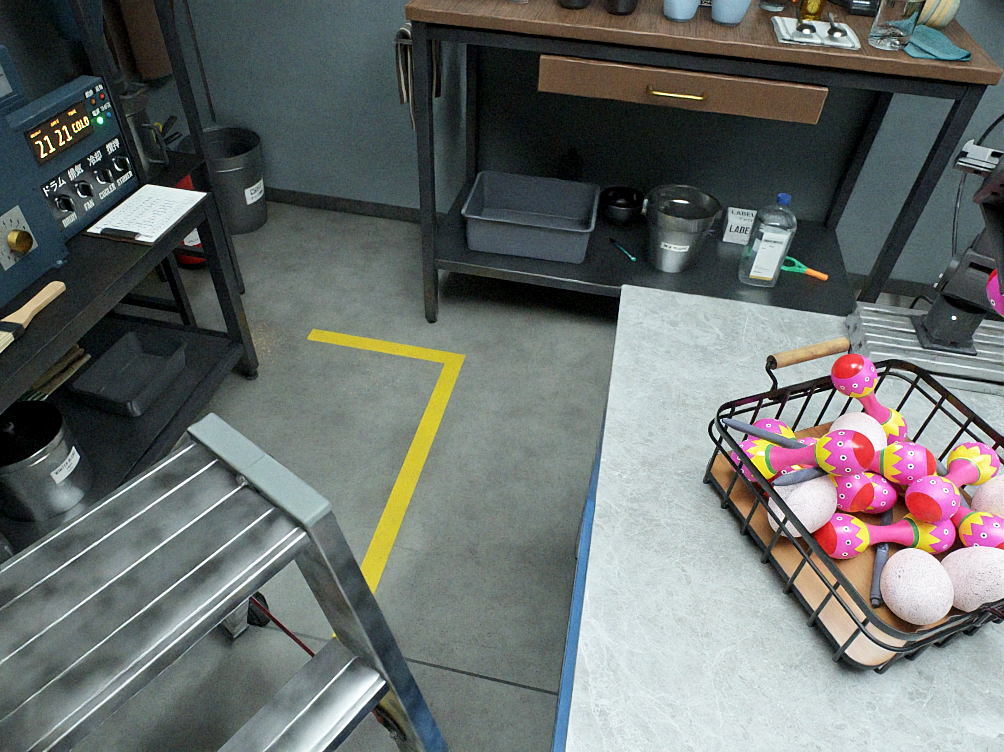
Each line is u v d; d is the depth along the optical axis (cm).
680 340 98.5
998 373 90.4
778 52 141.0
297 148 245.2
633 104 210.5
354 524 158.2
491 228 193.1
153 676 58.8
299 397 187.2
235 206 236.4
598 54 150.2
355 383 192.1
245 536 67.8
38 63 178.6
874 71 139.7
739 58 146.0
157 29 202.2
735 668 63.8
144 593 63.0
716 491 78.9
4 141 117.0
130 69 210.5
